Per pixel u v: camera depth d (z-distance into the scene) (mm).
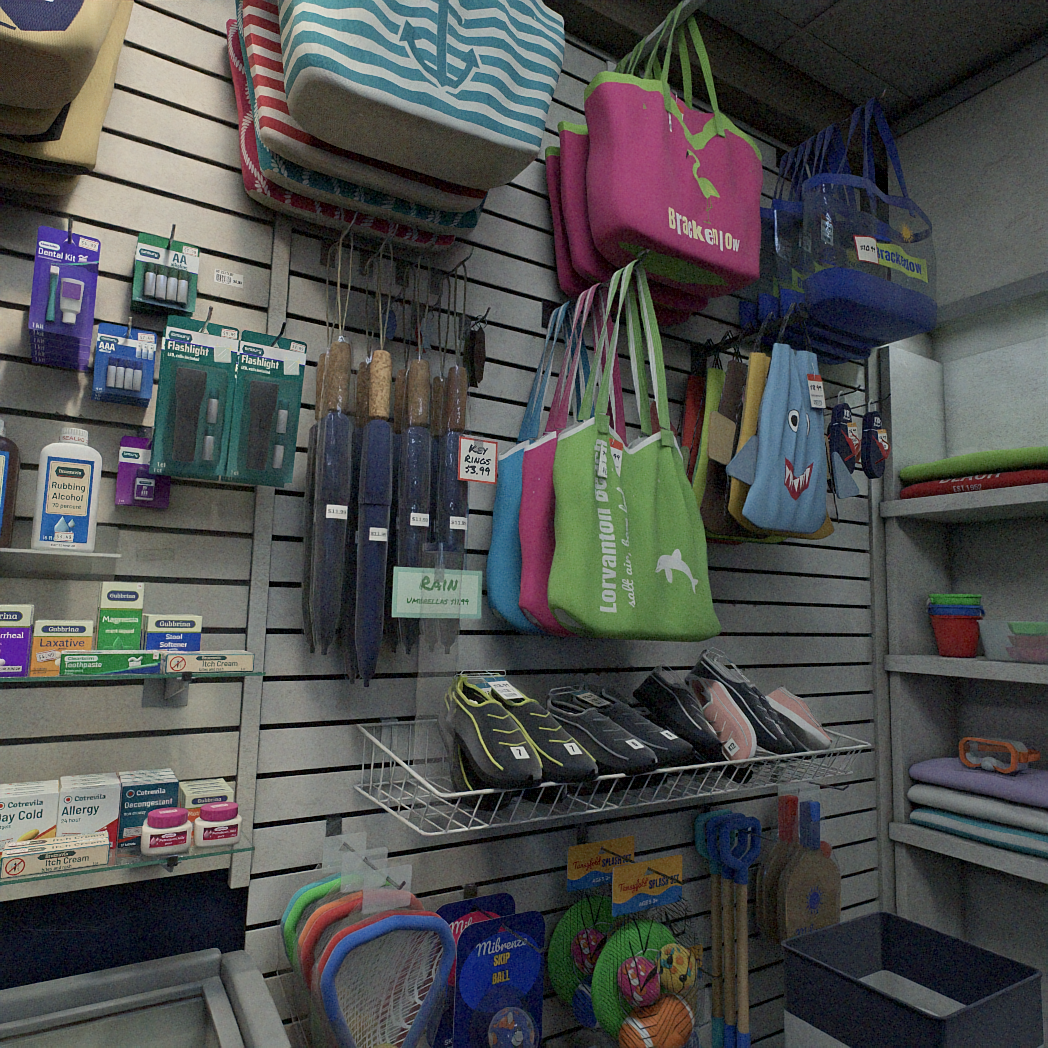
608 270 1501
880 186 2292
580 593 1186
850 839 1931
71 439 1001
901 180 1794
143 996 1015
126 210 1159
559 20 1265
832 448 1797
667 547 1298
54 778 1048
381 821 1288
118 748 1092
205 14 1247
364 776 1279
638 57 1600
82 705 1073
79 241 980
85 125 1036
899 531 2081
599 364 1332
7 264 1071
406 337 1390
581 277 1541
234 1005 996
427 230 1336
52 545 975
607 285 1523
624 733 1215
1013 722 2025
